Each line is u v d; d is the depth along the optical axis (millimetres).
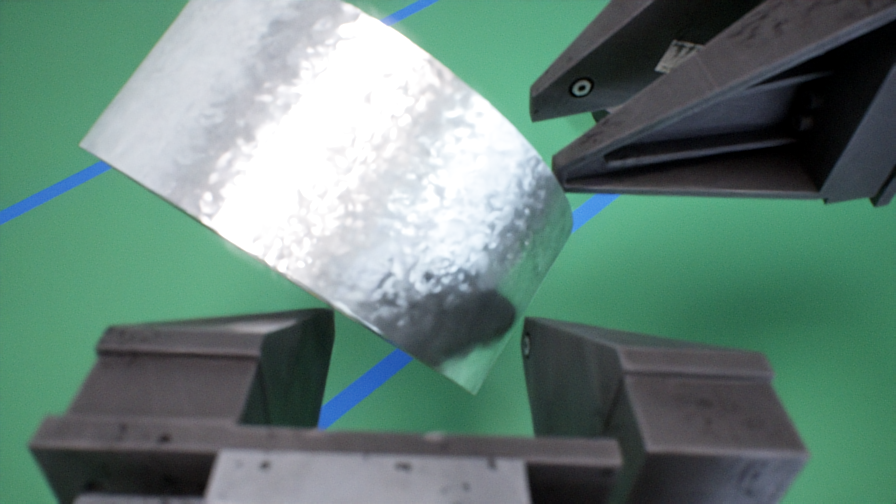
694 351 106
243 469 81
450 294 158
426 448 85
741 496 99
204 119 146
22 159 479
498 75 534
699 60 161
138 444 83
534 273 185
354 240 144
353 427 358
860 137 160
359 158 145
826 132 169
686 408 99
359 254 145
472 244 159
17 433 357
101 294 410
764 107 178
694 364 104
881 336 391
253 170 142
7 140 490
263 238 140
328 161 144
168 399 93
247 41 151
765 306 403
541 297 408
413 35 565
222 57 152
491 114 156
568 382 137
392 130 147
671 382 103
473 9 588
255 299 407
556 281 415
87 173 470
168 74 157
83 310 403
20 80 531
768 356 383
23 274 419
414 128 149
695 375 103
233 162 142
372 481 81
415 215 149
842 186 176
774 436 95
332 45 148
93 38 563
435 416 362
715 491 98
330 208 143
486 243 162
